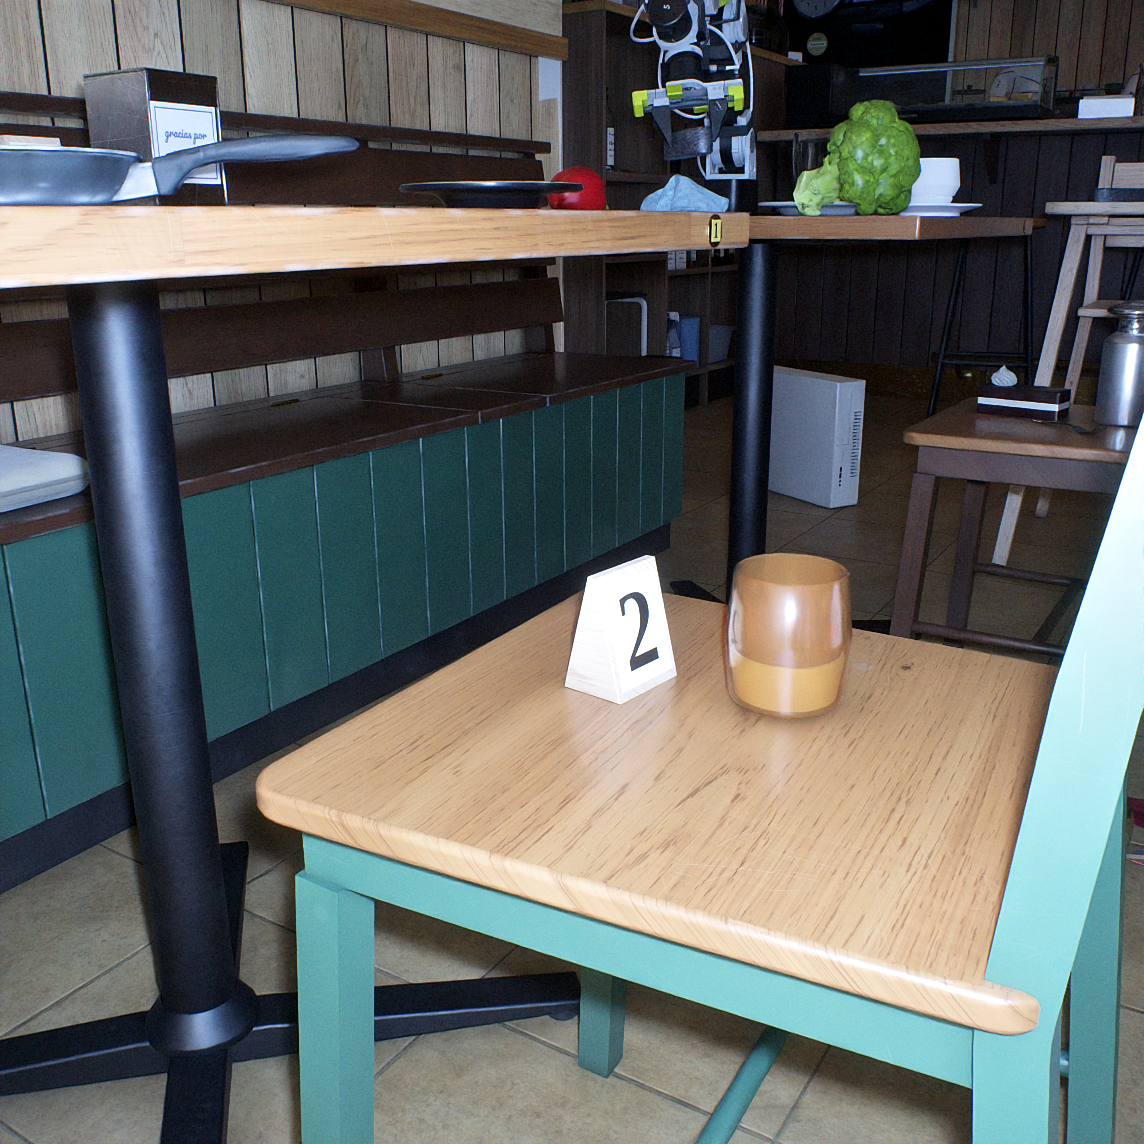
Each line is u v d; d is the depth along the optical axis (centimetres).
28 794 125.2
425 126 225.2
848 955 43.8
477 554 192.4
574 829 53.1
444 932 120.6
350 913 60.0
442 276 237.1
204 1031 95.9
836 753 60.4
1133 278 380.1
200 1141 87.2
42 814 127.2
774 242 174.5
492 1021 104.3
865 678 70.3
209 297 186.5
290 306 191.4
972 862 50.0
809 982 47.2
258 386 198.6
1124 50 596.1
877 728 63.4
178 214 44.2
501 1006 104.3
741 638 63.8
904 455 365.3
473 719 65.0
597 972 96.4
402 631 178.2
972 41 634.8
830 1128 93.8
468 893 55.0
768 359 180.9
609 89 411.7
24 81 153.6
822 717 64.9
